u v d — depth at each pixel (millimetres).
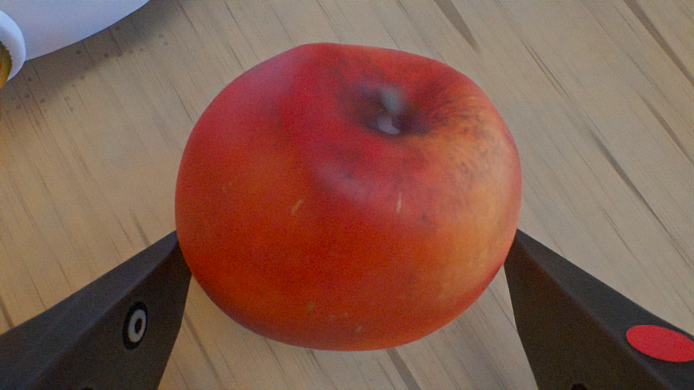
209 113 102
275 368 139
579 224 152
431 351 141
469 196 92
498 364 141
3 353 80
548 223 151
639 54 166
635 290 147
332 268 89
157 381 110
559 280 100
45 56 159
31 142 152
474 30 166
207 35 163
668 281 148
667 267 149
